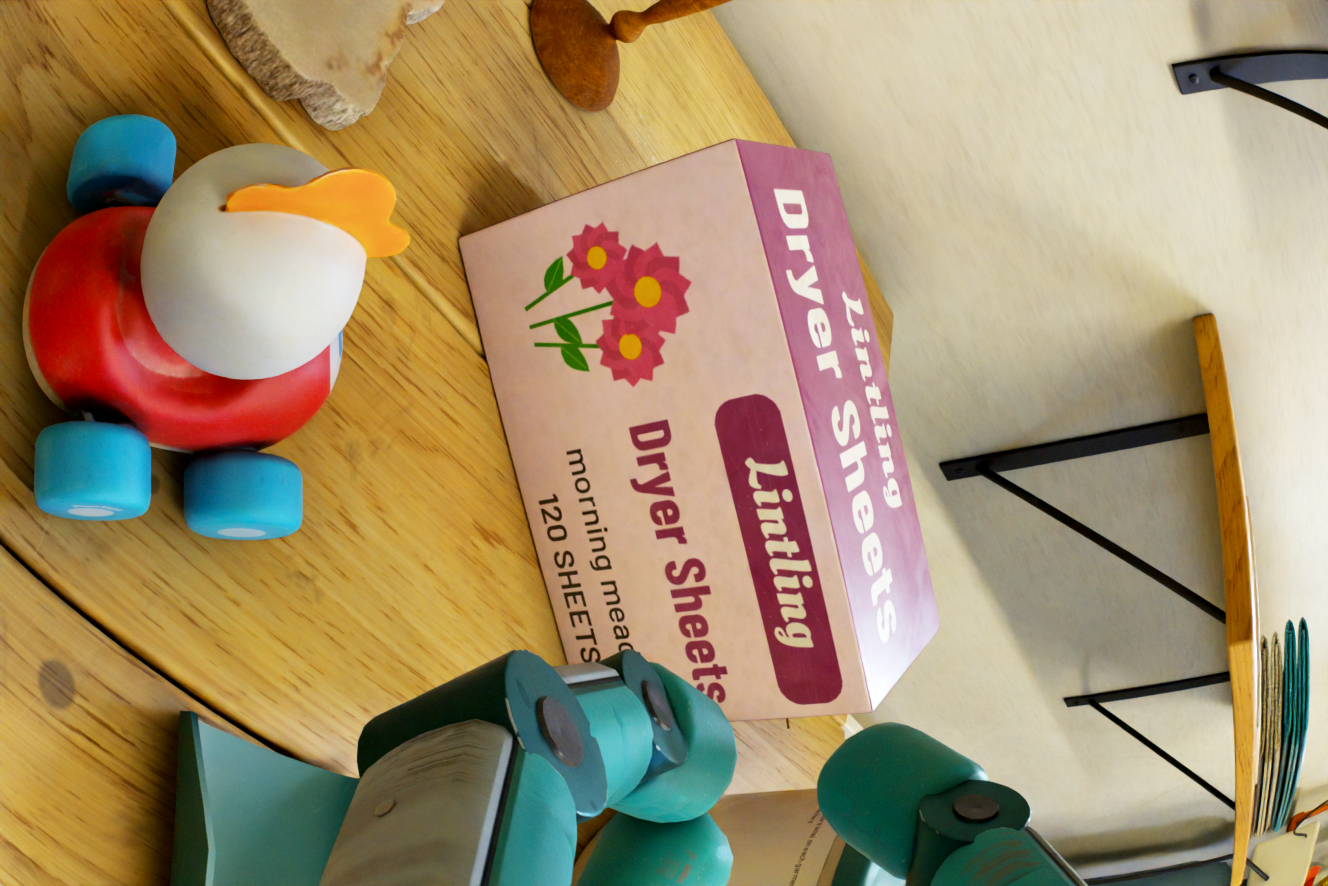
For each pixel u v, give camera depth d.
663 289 0.310
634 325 0.317
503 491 0.344
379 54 0.297
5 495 0.192
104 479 0.190
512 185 0.376
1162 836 1.559
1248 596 0.532
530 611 0.345
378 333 0.308
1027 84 0.566
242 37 0.258
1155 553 0.905
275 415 0.228
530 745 0.093
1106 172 0.600
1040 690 1.162
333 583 0.277
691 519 0.320
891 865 0.145
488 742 0.089
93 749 0.199
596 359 0.326
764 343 0.298
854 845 0.154
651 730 0.127
